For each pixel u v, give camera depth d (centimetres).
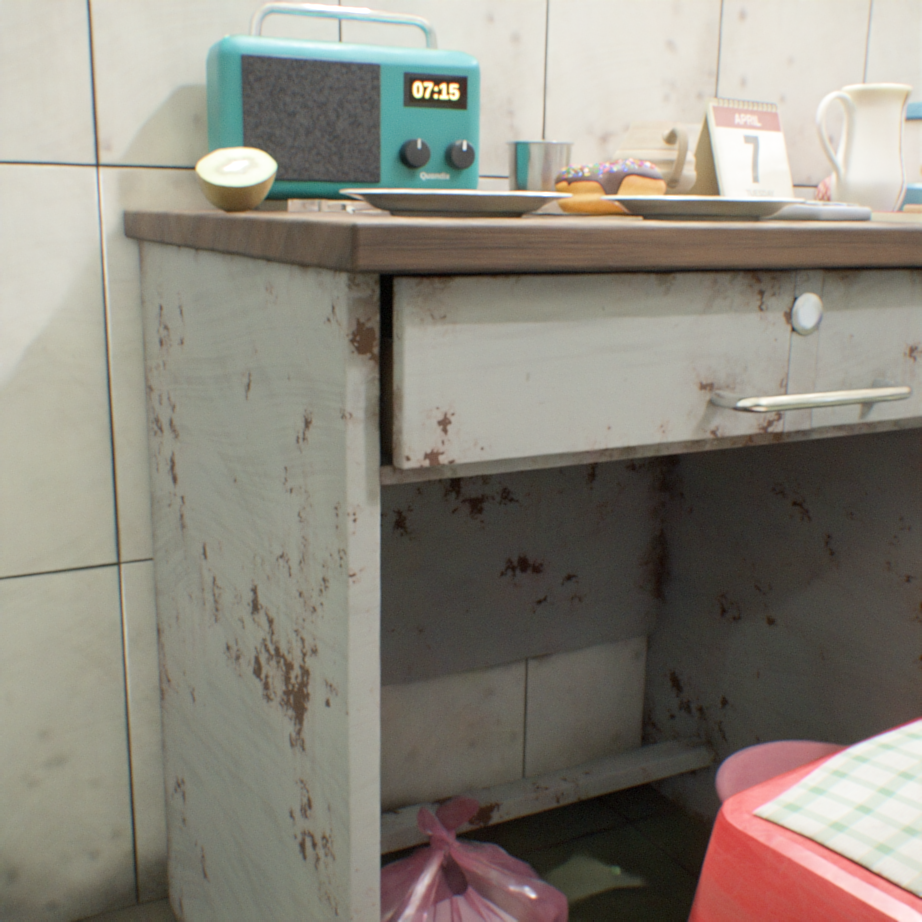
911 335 83.0
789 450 124.1
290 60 101.3
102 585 116.3
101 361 111.6
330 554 69.5
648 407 73.0
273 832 86.4
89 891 122.6
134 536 116.7
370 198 78.3
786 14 141.9
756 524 129.9
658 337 72.2
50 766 117.7
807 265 73.8
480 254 62.3
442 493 129.4
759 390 77.1
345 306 63.8
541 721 147.0
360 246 58.9
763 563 129.5
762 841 60.7
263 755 86.9
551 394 69.3
